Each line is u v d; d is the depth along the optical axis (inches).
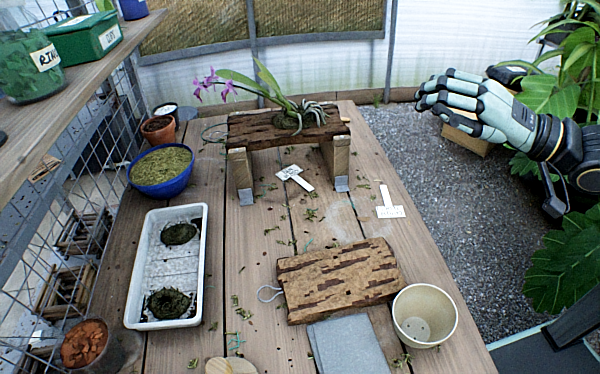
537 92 50.93
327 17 89.96
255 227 26.38
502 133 13.79
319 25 91.26
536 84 50.86
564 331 36.39
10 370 26.86
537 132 13.63
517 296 55.61
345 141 26.47
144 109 36.76
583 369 35.80
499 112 13.24
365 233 25.54
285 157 33.24
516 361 37.52
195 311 20.65
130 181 27.50
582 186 13.66
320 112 27.16
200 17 83.34
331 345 18.48
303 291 21.02
